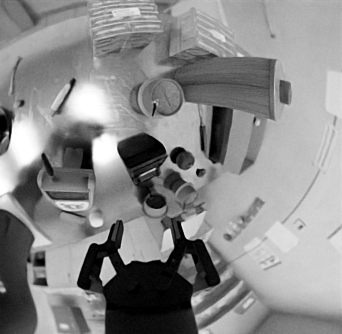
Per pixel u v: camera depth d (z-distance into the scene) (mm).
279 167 513
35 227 252
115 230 134
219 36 147
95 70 180
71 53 123
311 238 253
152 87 187
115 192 376
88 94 203
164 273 81
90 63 164
